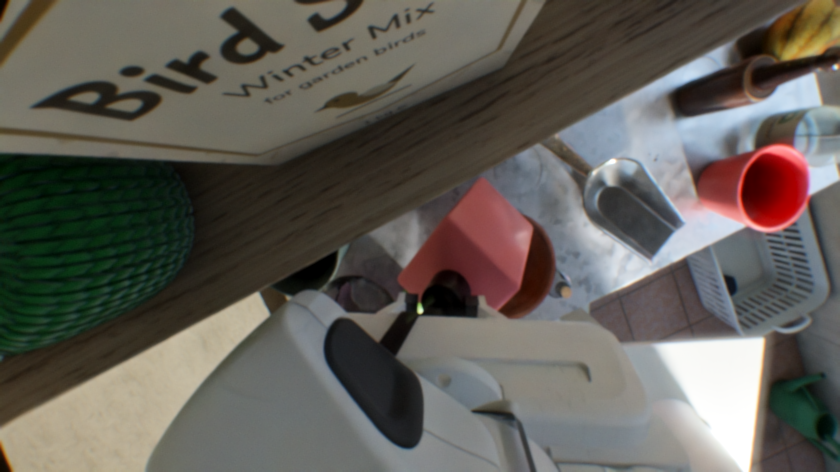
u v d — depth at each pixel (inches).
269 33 2.22
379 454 2.78
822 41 17.98
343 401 2.84
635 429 5.48
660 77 6.12
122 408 13.48
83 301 4.39
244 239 6.58
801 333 58.22
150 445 13.90
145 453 13.61
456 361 5.73
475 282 10.51
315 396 2.86
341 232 6.55
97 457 12.07
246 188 6.43
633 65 6.07
